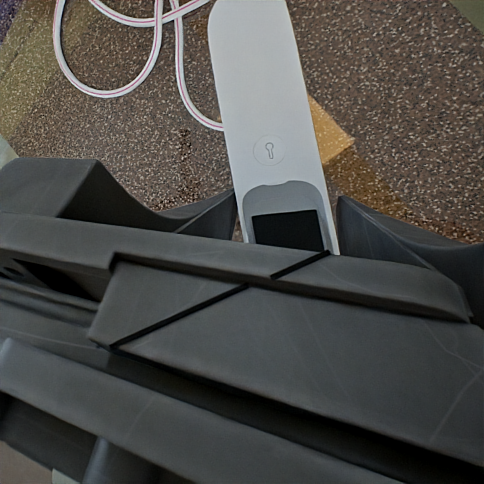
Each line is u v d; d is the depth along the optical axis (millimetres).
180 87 284
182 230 77
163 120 305
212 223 104
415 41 222
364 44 233
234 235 304
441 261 51
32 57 346
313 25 243
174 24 281
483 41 209
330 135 255
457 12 211
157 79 298
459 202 233
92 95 328
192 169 305
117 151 332
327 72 246
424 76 225
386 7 224
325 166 261
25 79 356
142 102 309
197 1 256
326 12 238
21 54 350
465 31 212
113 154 334
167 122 304
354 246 101
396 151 241
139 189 332
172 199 320
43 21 331
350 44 237
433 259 53
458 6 861
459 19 211
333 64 243
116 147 331
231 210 132
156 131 310
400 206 247
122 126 323
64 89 339
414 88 228
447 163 231
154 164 319
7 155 678
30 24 337
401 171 242
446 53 218
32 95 357
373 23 229
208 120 283
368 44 233
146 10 288
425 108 228
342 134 251
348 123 248
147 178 325
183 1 274
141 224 58
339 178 259
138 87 307
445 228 240
